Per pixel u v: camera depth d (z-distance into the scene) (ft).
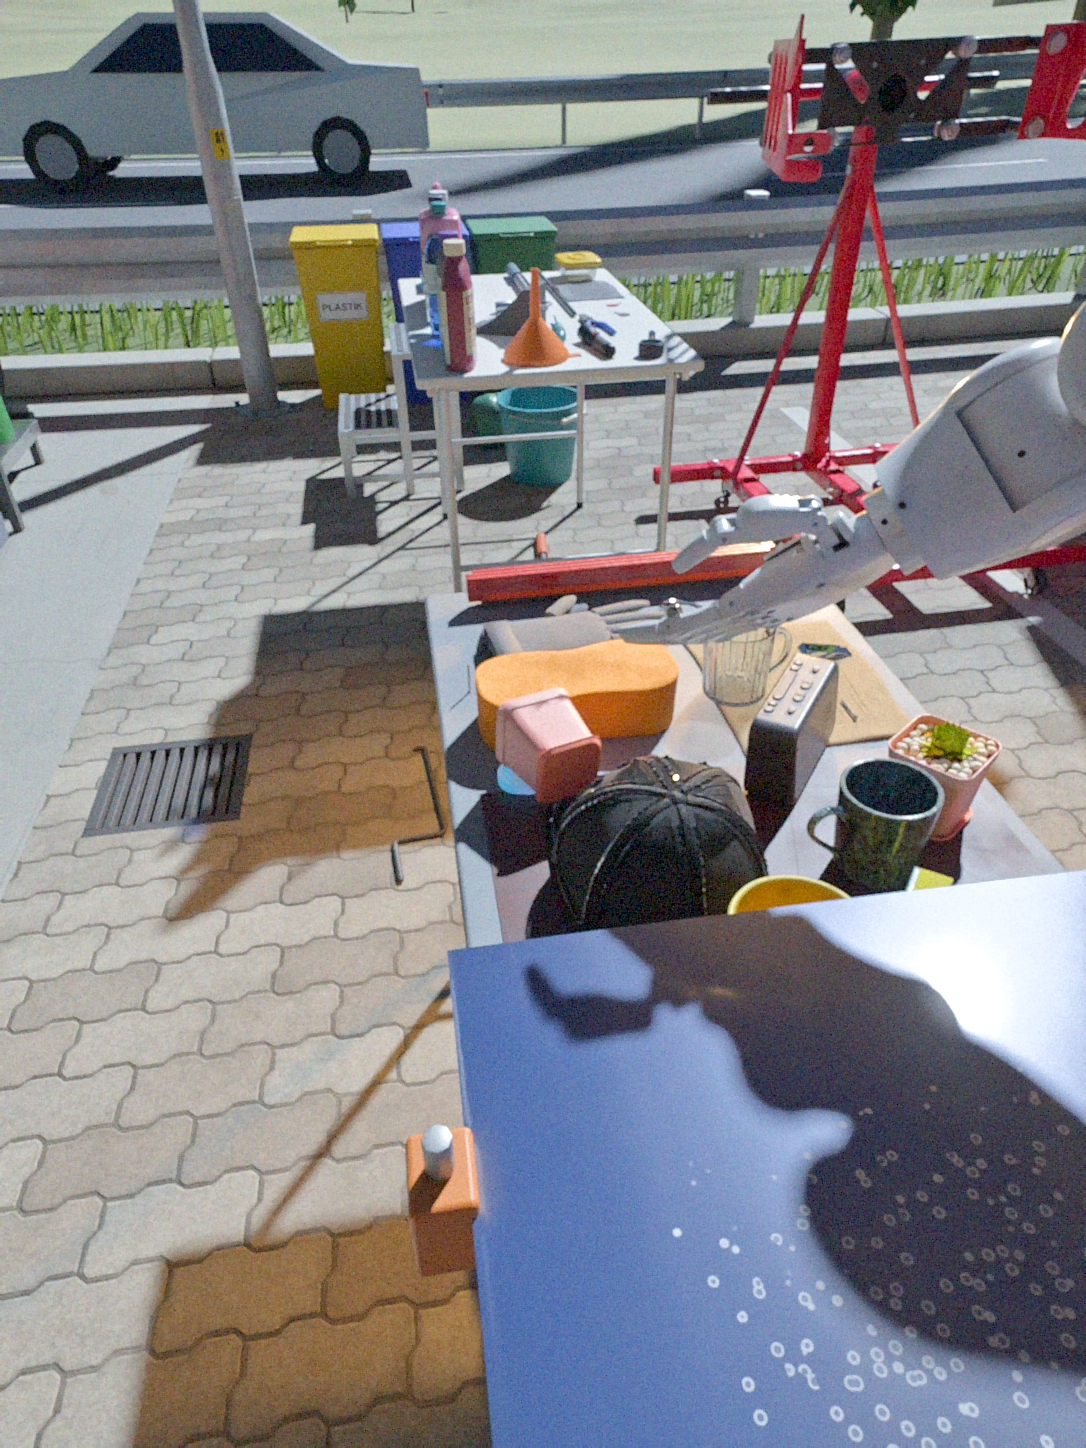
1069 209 14.689
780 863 2.902
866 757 3.320
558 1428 1.192
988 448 1.740
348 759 6.739
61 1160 4.363
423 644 8.022
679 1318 1.280
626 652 3.527
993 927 1.849
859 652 3.892
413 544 9.645
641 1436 1.181
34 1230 4.115
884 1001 1.702
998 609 8.282
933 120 8.242
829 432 9.797
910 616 8.222
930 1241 1.350
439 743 6.871
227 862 5.910
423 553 9.469
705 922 1.880
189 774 6.734
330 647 8.012
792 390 13.520
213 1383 3.635
